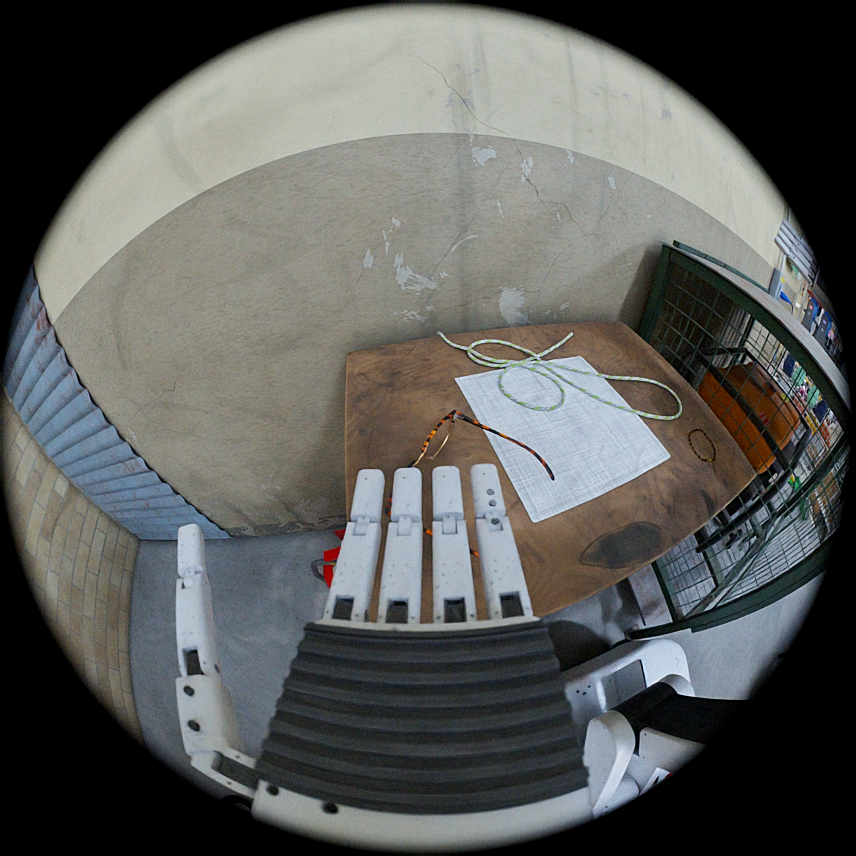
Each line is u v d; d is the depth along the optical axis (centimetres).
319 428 67.3
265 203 29.9
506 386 40.6
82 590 41.4
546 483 29.6
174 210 23.8
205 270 34.2
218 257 33.5
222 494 79.7
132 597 74.4
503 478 30.7
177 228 26.4
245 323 43.9
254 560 98.2
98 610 46.1
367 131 25.1
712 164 19.3
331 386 59.1
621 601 75.8
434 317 52.0
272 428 64.0
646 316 53.5
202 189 23.6
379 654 6.0
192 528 10.6
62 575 31.6
